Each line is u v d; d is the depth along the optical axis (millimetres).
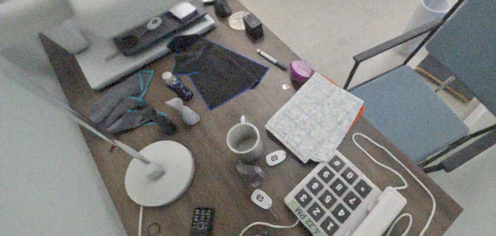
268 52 692
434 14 1255
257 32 689
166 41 677
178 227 485
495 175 653
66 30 599
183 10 664
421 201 501
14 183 370
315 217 448
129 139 574
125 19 188
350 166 497
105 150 562
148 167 482
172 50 687
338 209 454
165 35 657
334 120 555
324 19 1782
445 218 486
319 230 443
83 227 427
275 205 502
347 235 430
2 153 386
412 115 902
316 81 597
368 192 467
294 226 483
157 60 684
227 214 495
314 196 471
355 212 456
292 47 1662
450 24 783
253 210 498
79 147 574
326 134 539
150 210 501
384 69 1564
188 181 510
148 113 488
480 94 783
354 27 1740
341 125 553
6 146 401
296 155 528
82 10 170
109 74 627
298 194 467
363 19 1776
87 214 455
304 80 615
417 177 524
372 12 1809
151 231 482
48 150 479
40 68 662
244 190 516
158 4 196
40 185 408
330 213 456
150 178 509
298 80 609
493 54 705
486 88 759
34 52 692
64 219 404
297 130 545
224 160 547
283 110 569
